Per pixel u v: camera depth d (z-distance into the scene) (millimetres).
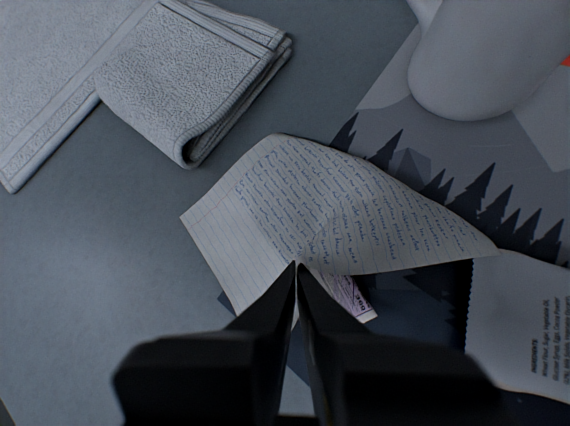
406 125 178
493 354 125
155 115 185
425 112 177
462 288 146
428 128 174
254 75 192
